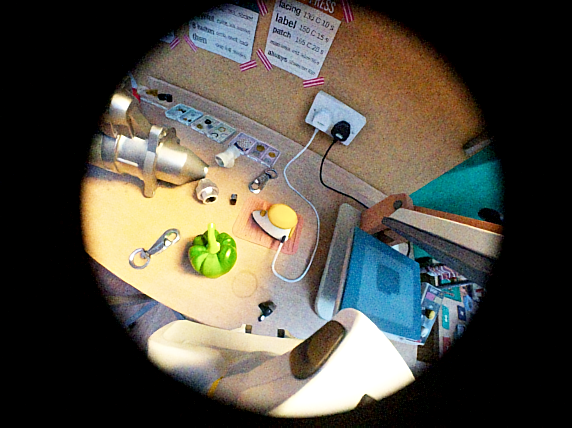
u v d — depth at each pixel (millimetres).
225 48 310
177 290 236
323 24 231
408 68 244
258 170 438
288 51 290
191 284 250
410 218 200
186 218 303
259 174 432
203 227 309
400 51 227
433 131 318
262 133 486
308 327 284
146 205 280
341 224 414
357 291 254
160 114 406
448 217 221
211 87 411
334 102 329
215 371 71
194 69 372
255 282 295
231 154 379
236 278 286
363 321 58
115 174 277
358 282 264
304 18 230
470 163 330
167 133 245
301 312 296
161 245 248
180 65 368
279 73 337
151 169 230
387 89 291
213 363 73
